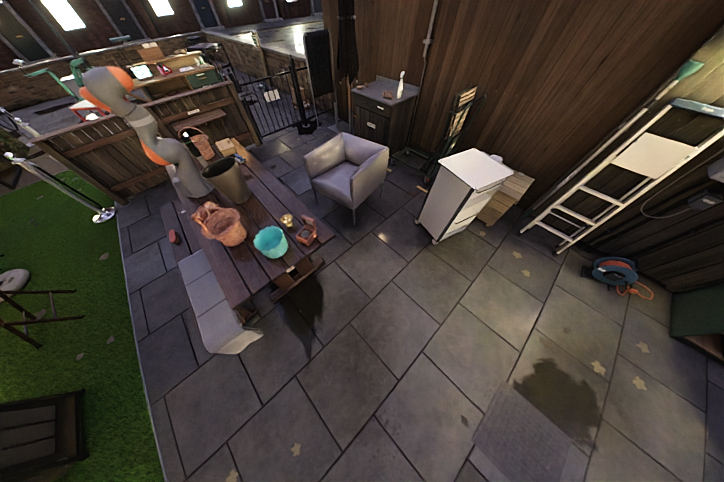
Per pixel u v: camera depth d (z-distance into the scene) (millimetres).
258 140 3342
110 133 2145
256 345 1546
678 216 1425
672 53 1146
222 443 1194
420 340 1550
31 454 941
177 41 6791
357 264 1977
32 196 2761
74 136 1965
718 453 1070
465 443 1181
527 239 2115
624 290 1737
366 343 1549
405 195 2579
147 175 2591
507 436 1190
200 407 1305
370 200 2536
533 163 2059
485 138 2266
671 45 1136
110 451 1154
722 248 1337
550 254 1993
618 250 1825
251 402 1325
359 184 1824
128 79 988
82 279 1913
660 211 1488
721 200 1193
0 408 954
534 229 2194
